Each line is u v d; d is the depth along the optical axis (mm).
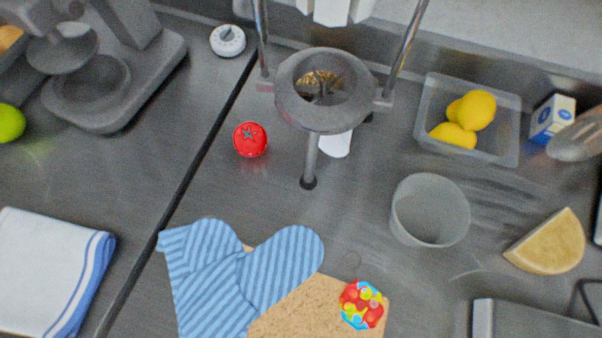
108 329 497
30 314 462
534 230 526
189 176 598
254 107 646
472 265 517
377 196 566
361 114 464
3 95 597
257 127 568
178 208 552
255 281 496
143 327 473
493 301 435
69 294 482
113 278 502
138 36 625
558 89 590
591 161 602
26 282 487
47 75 675
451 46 591
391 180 580
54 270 494
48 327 450
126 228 536
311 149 474
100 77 620
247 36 731
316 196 565
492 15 560
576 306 492
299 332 468
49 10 460
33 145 602
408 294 497
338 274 508
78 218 543
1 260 497
